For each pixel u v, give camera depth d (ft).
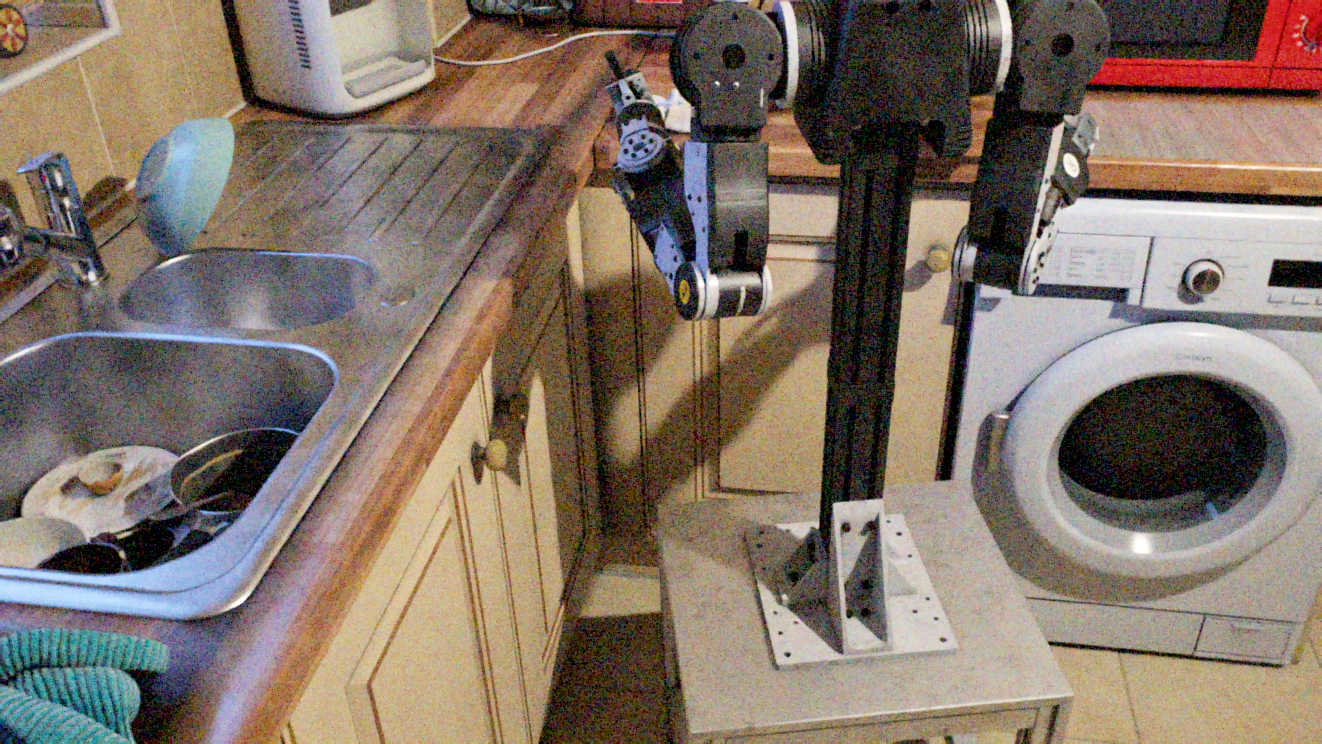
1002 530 6.100
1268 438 5.439
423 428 3.371
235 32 5.759
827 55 3.379
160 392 4.012
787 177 5.314
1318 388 5.244
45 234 3.801
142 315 4.290
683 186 3.890
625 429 6.263
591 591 7.025
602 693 6.337
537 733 5.366
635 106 4.284
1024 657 4.432
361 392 3.522
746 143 3.480
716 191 3.470
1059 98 3.502
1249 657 6.305
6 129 4.245
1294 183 4.836
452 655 4.058
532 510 5.044
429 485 3.704
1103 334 5.387
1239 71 5.454
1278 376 5.167
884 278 3.875
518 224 4.548
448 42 6.703
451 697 4.078
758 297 3.633
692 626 4.624
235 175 5.082
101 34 4.738
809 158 5.133
